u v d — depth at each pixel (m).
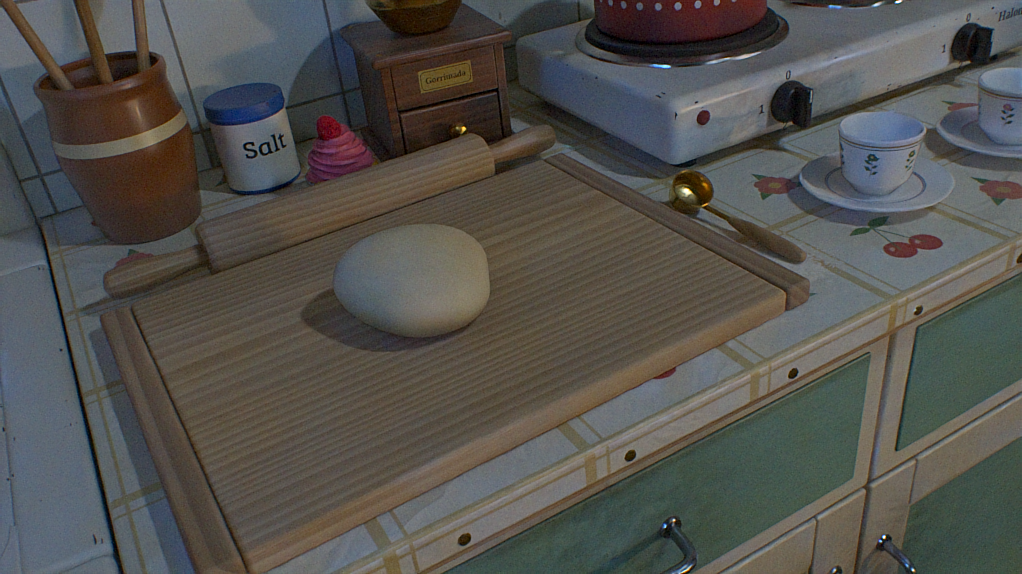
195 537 0.427
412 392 0.506
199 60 0.831
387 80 0.766
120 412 0.550
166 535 0.455
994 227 0.627
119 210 0.725
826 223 0.657
